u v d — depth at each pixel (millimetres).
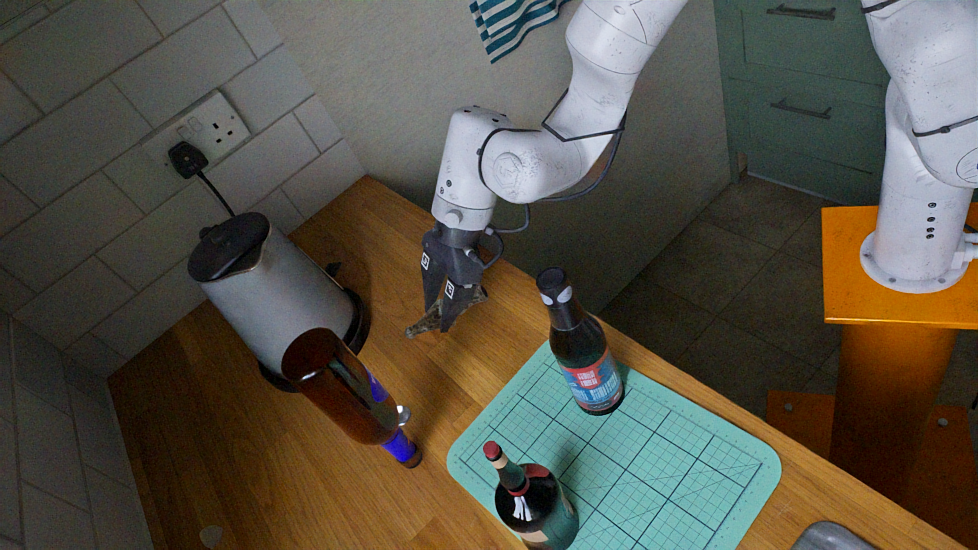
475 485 643
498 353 758
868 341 876
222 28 926
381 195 1110
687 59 1666
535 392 695
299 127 1064
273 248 744
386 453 716
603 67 552
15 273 886
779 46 1574
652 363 669
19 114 814
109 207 929
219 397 892
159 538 751
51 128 843
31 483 641
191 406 901
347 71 1086
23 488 623
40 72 810
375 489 687
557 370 705
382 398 599
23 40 785
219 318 1031
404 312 872
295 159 1084
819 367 1526
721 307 1753
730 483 551
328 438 764
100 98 865
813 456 543
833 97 1545
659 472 581
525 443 655
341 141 1124
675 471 577
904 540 476
